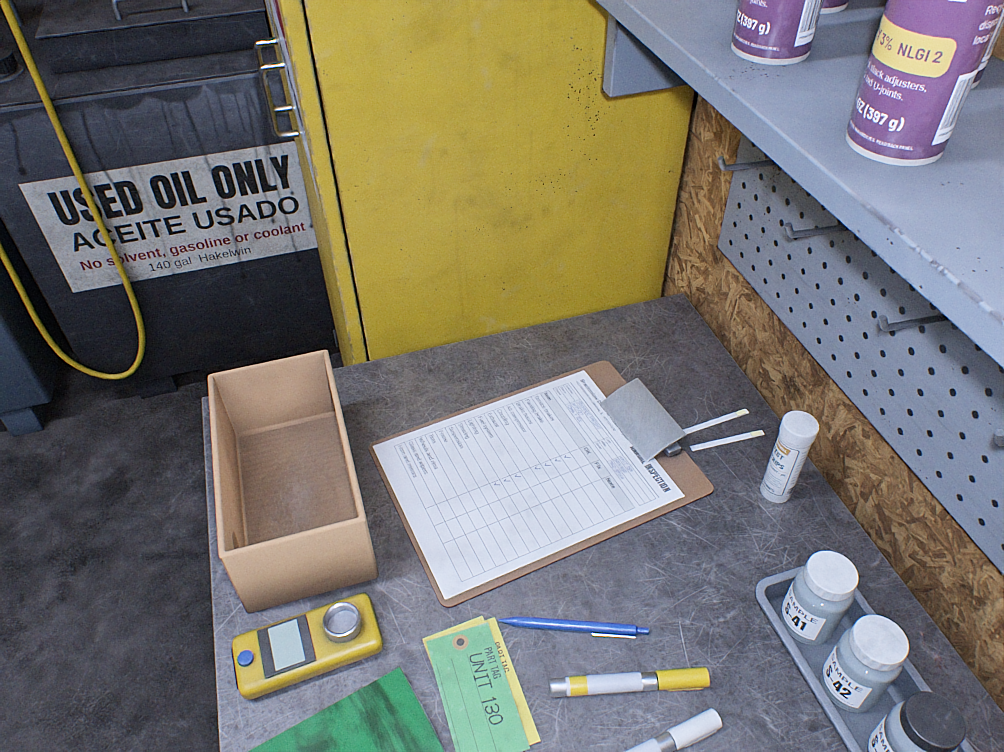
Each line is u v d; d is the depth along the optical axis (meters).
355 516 0.826
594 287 1.112
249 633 0.717
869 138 0.443
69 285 1.903
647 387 0.962
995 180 0.430
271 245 1.994
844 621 0.733
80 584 1.793
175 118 1.714
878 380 0.710
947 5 0.383
